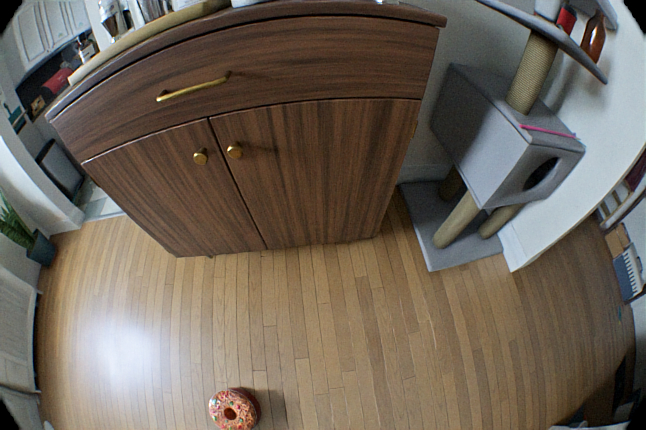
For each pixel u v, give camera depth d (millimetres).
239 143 400
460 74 544
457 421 550
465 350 722
